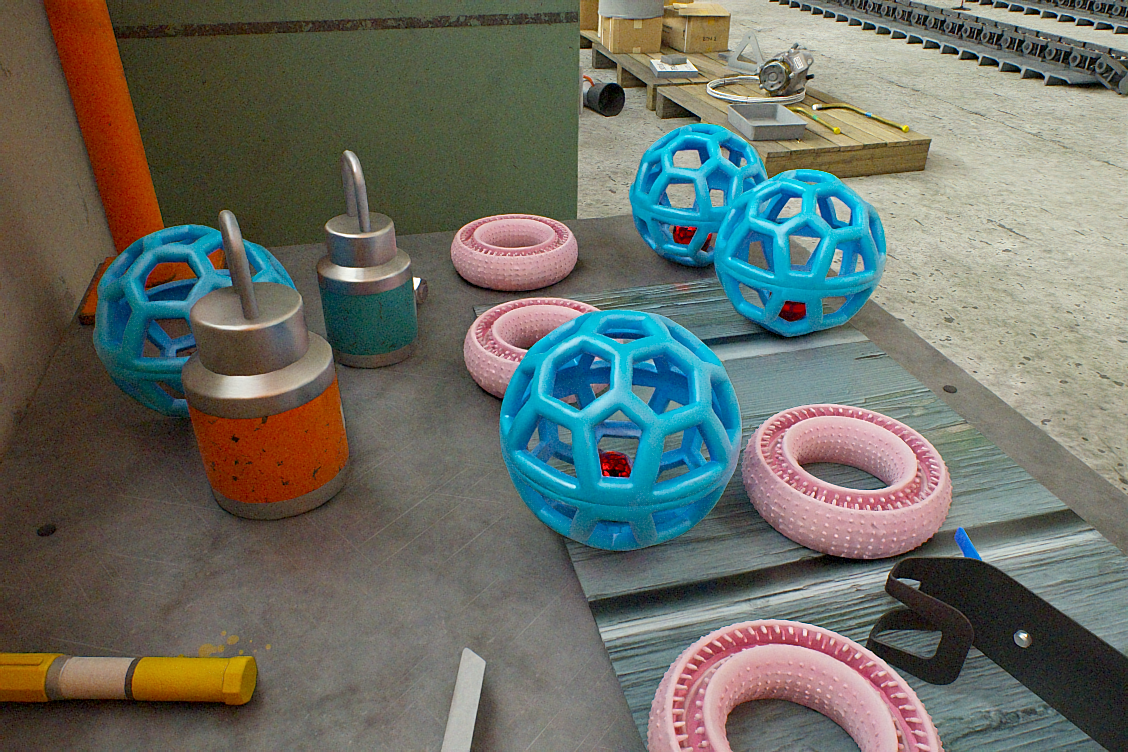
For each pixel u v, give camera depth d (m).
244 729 0.388
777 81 4.003
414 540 0.497
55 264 0.826
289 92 0.984
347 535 0.500
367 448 0.574
